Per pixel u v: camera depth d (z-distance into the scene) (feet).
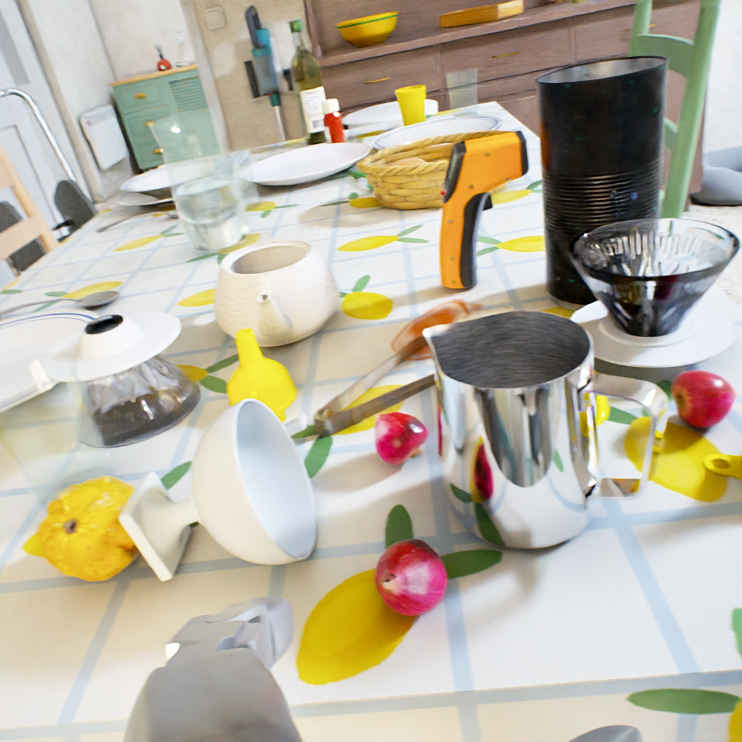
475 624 1.064
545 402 1.013
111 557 1.214
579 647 0.994
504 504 1.112
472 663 1.005
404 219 3.035
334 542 1.288
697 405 1.320
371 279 2.462
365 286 2.413
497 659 1.002
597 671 0.956
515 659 0.997
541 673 0.969
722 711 0.963
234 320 2.024
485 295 2.149
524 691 0.961
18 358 2.382
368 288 2.391
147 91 18.083
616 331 1.631
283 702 0.489
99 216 4.367
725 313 1.763
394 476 1.430
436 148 3.461
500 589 1.115
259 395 1.725
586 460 1.103
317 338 2.106
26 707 1.088
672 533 1.150
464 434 1.092
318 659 1.063
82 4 17.808
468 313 2.054
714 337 1.543
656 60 1.726
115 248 3.565
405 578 1.044
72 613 1.255
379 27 8.152
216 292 2.095
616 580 1.086
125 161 19.083
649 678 0.937
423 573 1.051
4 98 9.504
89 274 3.226
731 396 1.320
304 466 1.523
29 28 15.342
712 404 1.305
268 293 1.836
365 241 2.864
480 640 1.037
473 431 1.074
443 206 2.098
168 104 18.207
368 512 1.345
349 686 1.010
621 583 1.080
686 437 1.361
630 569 1.100
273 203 3.774
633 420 1.442
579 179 1.730
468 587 1.131
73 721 1.048
